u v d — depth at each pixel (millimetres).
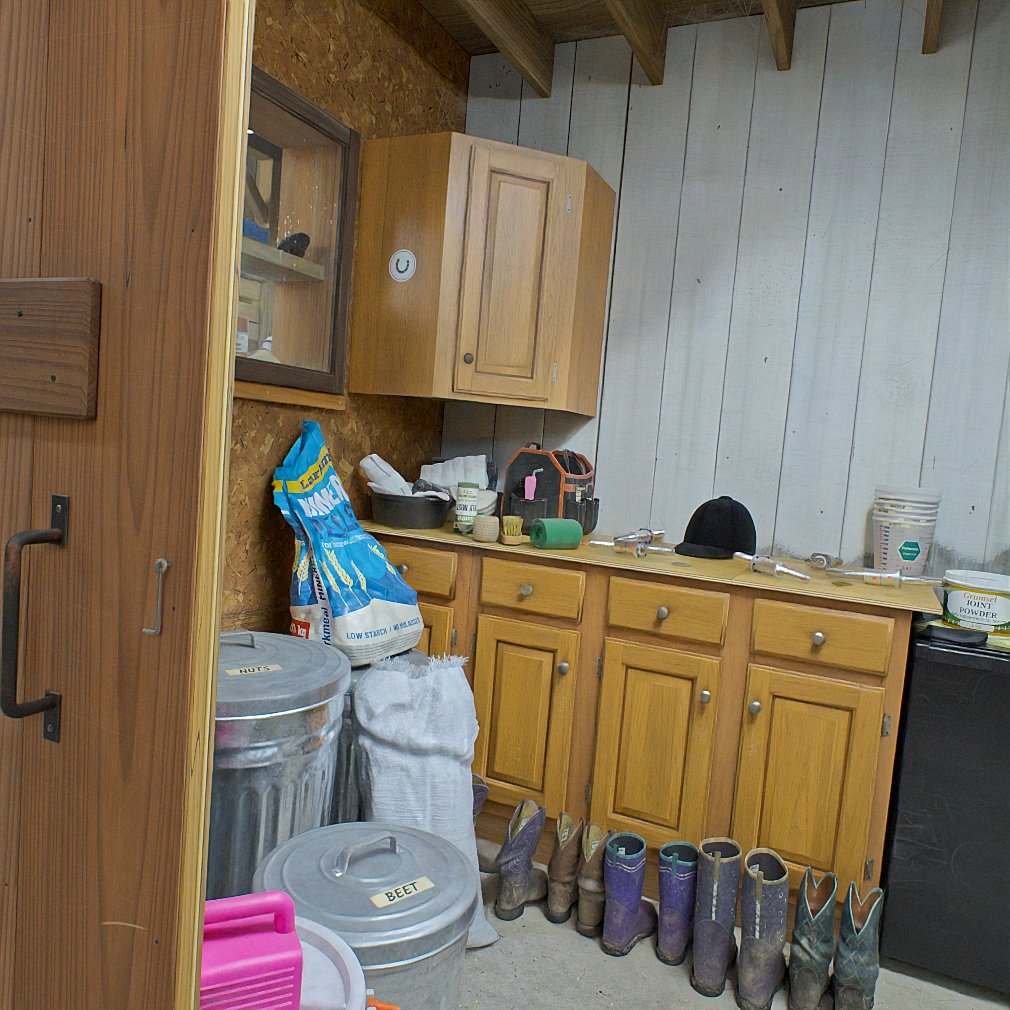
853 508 2434
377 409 2631
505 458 2923
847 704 1876
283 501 2087
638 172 2678
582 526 2581
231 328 686
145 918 715
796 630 1918
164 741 697
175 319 674
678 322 2639
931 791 1834
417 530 2447
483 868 2186
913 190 2336
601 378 2760
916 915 1856
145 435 694
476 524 2295
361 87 2377
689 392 2632
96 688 731
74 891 754
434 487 2512
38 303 721
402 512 2455
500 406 2925
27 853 782
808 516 2489
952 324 2306
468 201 2310
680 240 2627
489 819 2317
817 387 2465
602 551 2306
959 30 2273
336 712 1690
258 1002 906
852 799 1878
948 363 2314
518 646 2245
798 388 2488
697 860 1847
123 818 722
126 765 718
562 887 1969
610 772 2130
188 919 711
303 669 1662
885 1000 1792
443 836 1809
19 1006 795
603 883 1927
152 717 702
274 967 912
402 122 2586
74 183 720
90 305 698
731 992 1776
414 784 1826
